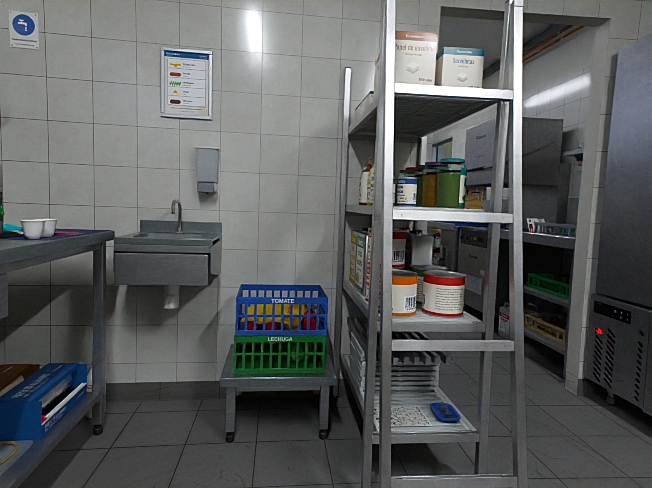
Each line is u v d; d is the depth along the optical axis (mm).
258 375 1868
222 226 2222
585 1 2349
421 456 1837
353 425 2066
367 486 1519
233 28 2153
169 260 1840
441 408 1678
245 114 2192
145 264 1830
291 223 2262
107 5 2081
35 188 2108
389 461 1273
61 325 2171
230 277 2248
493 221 1363
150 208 2175
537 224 3094
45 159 2103
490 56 4804
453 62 1542
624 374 2228
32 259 1350
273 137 2216
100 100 2109
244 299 1848
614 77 2402
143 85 2126
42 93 2079
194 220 2204
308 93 2219
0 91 2059
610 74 2398
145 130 2143
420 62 1497
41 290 2148
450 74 1545
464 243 4192
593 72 2476
